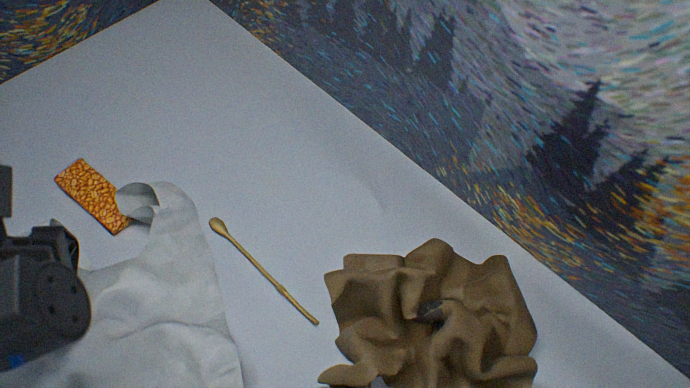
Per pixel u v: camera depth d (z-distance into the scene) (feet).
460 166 2.319
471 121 2.101
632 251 1.898
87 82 2.737
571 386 2.040
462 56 1.934
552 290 2.241
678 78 1.424
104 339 1.862
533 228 2.212
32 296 1.221
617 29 1.465
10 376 1.853
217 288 2.184
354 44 2.350
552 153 1.897
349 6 2.223
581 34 1.550
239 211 2.381
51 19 2.694
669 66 1.423
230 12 2.993
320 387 2.005
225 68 2.822
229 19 3.016
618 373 2.072
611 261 2.001
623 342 2.137
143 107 2.666
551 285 2.252
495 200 2.283
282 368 2.036
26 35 2.653
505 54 1.789
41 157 2.490
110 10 2.897
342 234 2.340
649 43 1.425
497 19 1.730
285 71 2.827
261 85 2.770
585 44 1.560
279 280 2.219
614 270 2.018
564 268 2.220
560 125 1.799
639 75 1.497
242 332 2.101
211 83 2.765
